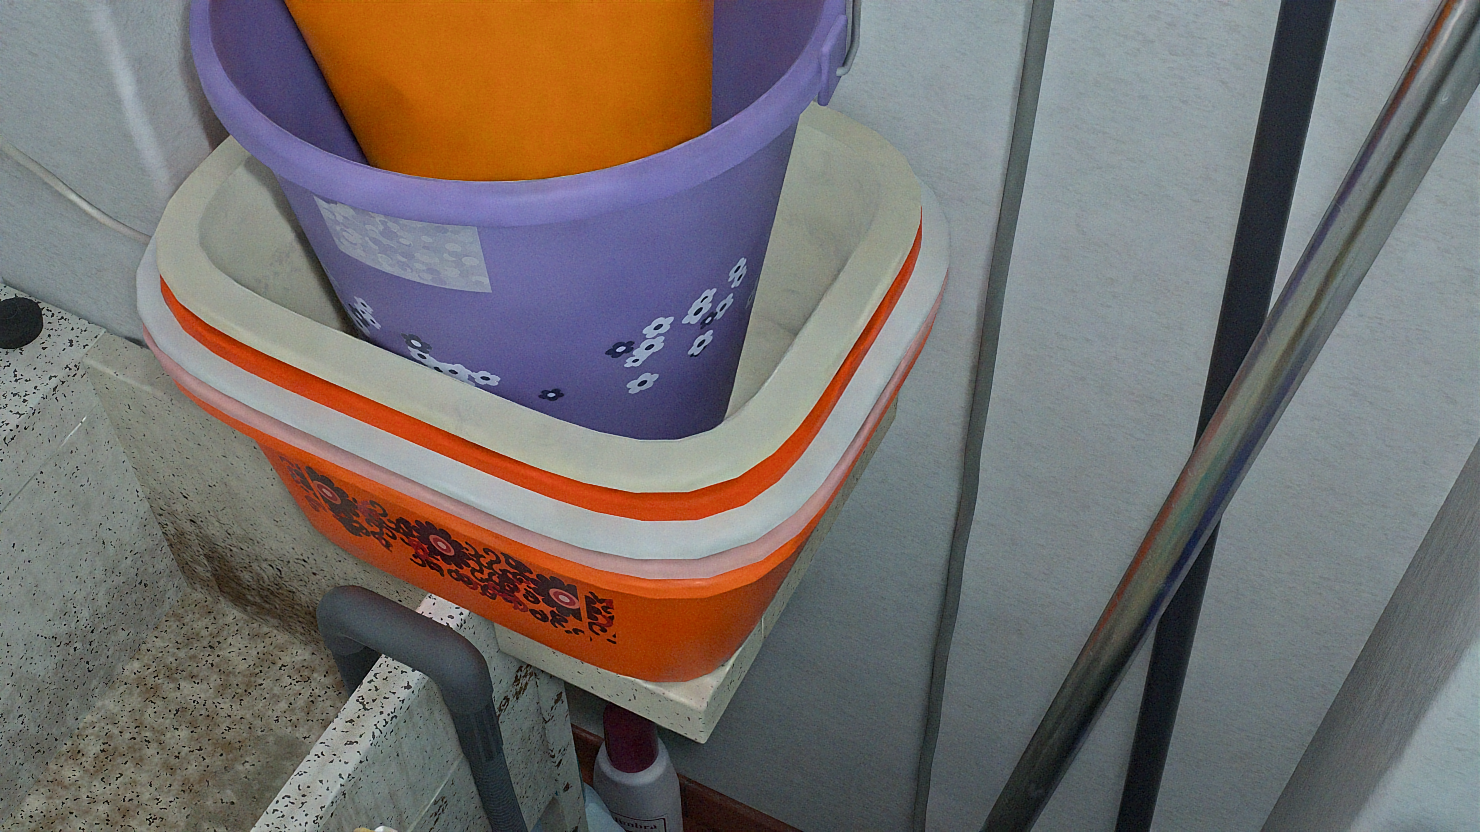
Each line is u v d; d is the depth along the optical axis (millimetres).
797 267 929
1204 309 892
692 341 779
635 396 789
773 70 811
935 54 854
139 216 956
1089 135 845
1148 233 873
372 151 731
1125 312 921
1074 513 1069
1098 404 985
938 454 1091
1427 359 845
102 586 1158
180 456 1091
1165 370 939
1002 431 1044
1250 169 726
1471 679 654
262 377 789
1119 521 1054
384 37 662
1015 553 1129
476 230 657
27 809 1143
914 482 1125
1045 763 767
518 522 743
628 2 671
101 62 859
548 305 705
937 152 902
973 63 846
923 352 1025
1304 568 1003
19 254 1066
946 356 1018
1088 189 871
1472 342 824
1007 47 829
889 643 1289
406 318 733
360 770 881
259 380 789
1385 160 513
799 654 1368
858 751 1442
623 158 716
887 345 808
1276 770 1169
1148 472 1007
